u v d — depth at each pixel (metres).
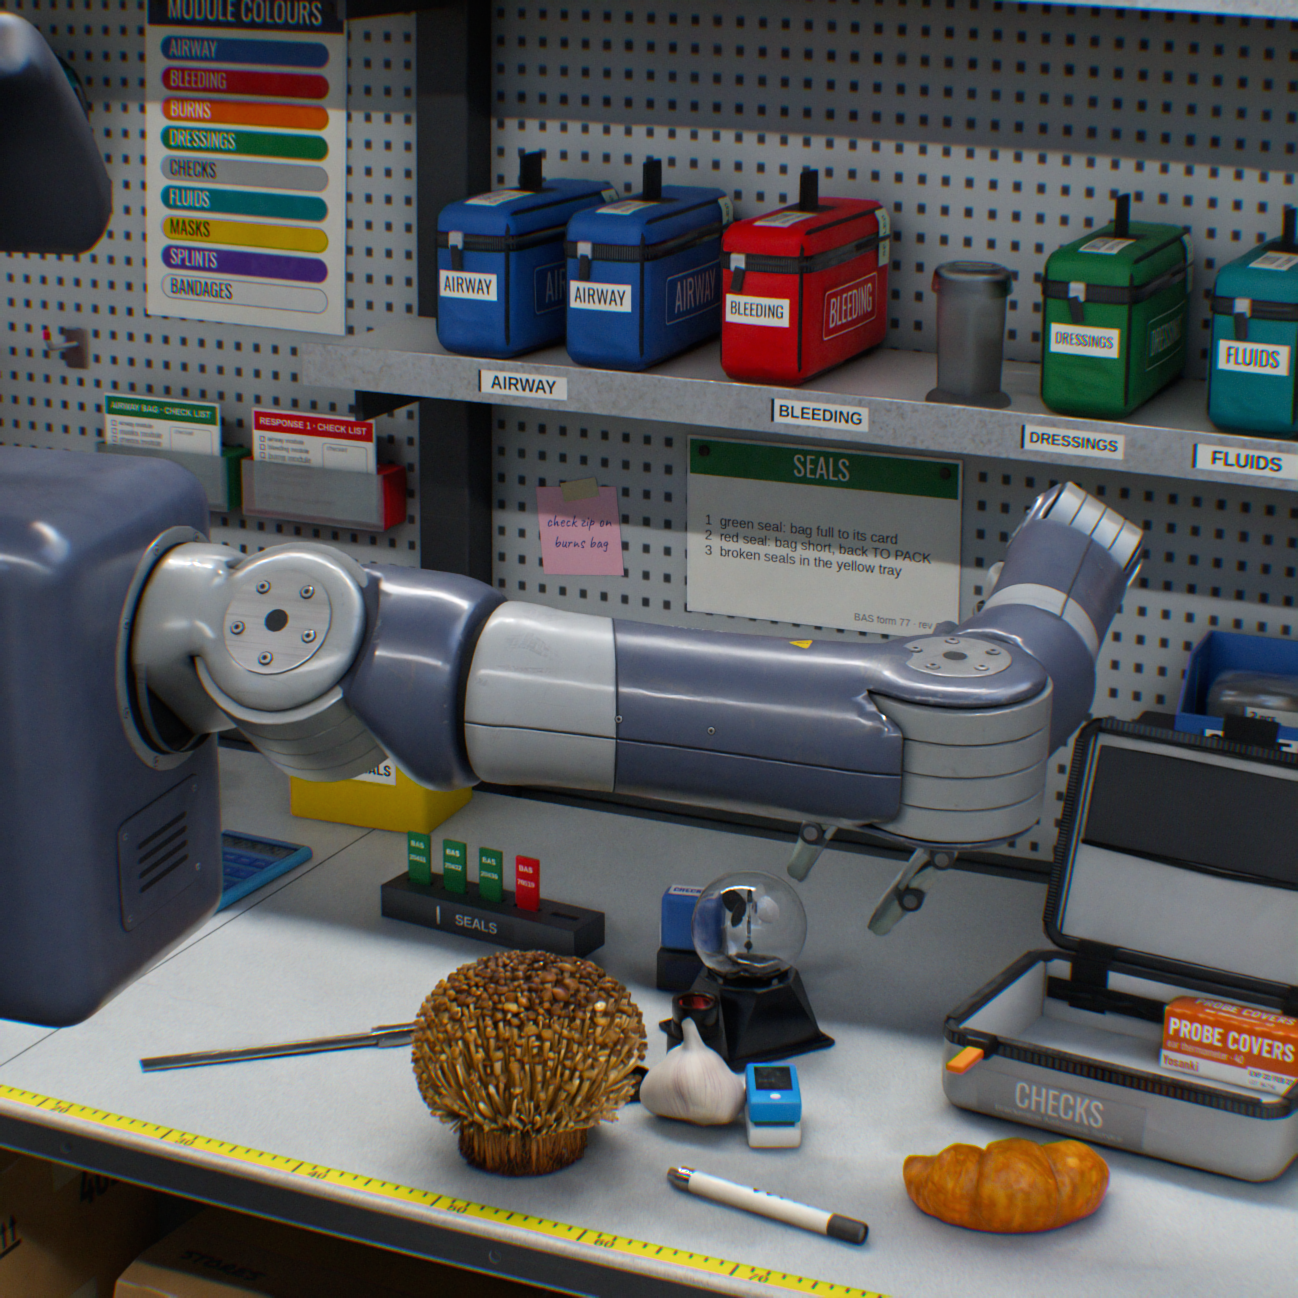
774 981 1.901
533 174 2.147
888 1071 1.860
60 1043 1.882
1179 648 2.145
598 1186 1.696
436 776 1.352
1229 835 1.857
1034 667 1.301
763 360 1.998
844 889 2.182
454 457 2.326
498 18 2.249
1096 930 1.905
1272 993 1.825
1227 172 2.032
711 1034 1.816
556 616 1.349
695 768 1.310
